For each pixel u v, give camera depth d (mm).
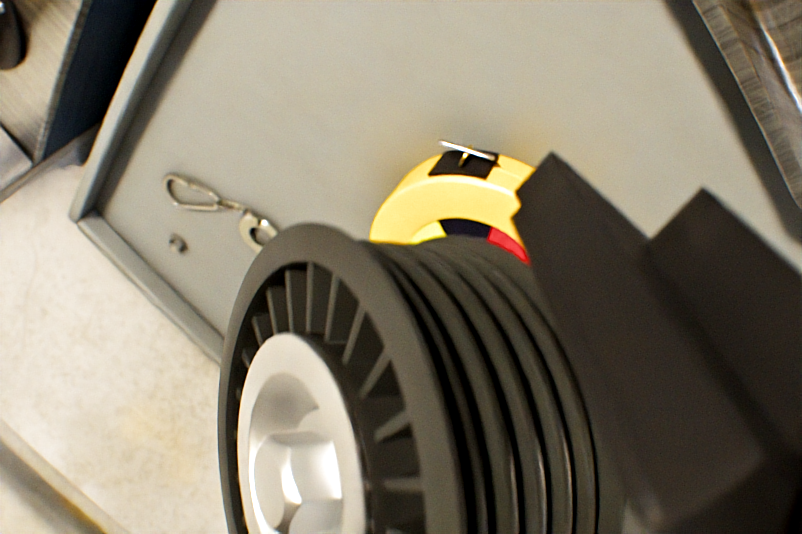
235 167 382
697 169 261
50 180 478
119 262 483
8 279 427
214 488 473
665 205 278
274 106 338
